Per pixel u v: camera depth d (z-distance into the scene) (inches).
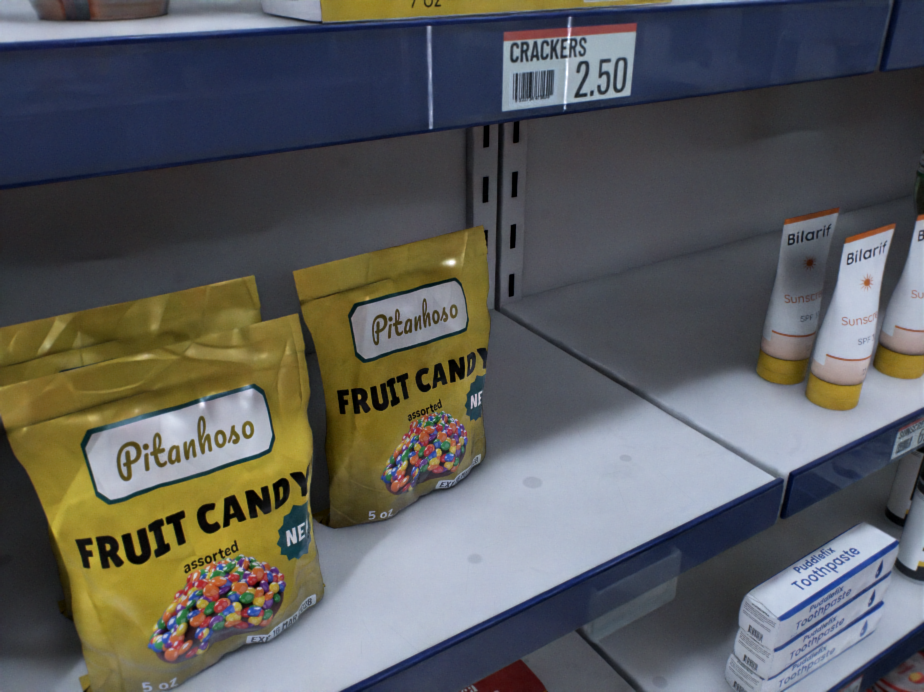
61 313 23.43
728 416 24.57
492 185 29.49
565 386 26.23
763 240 38.91
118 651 14.74
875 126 41.64
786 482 22.01
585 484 21.51
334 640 16.73
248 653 16.43
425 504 20.76
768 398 25.53
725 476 21.83
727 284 33.96
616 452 22.85
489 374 26.95
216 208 24.71
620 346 28.80
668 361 27.77
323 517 20.28
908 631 32.45
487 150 28.79
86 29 11.06
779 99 36.82
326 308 17.55
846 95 39.36
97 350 15.30
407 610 17.48
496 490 21.28
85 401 13.28
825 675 30.50
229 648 16.17
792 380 26.22
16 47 8.64
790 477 21.81
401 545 19.35
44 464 13.09
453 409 20.16
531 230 31.83
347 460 18.92
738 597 34.12
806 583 28.56
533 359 27.91
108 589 14.10
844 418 24.46
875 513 39.10
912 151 44.41
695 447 23.07
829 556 29.80
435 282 19.02
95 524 13.72
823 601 28.29
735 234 38.82
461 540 19.51
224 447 14.46
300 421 15.35
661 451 22.89
